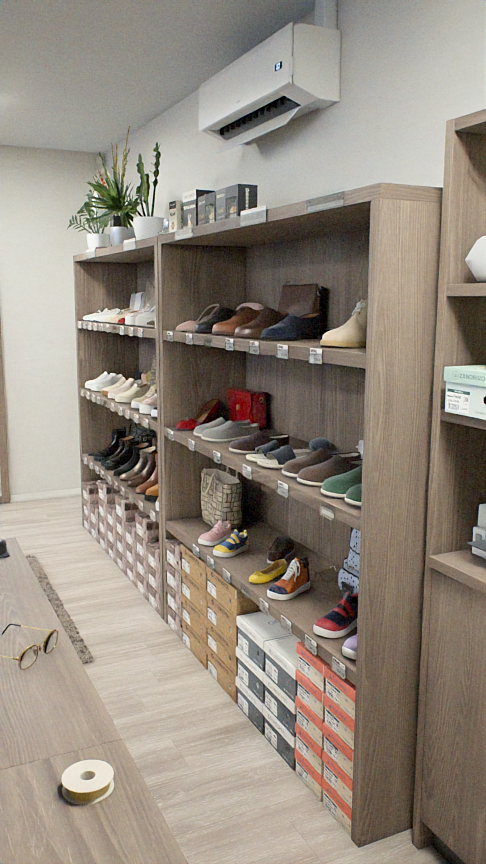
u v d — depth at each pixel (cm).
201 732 272.9
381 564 202.5
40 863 90.1
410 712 215.7
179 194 432.4
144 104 428.1
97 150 560.1
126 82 384.8
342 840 218.4
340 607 237.7
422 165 237.5
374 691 208.6
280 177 322.2
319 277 293.2
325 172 289.4
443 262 187.3
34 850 92.2
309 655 233.9
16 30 310.7
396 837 219.6
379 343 190.9
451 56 222.3
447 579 194.4
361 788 212.2
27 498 586.6
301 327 261.1
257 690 272.6
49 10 289.2
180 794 238.6
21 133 503.1
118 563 440.3
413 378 197.3
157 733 272.2
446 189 184.4
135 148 500.0
